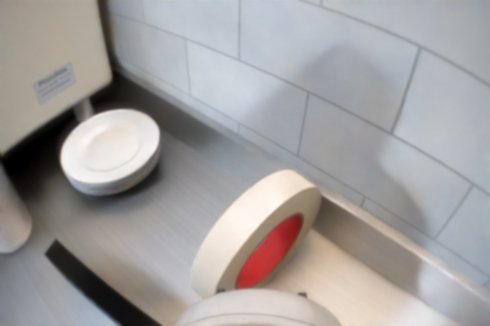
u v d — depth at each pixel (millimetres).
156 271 323
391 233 285
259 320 83
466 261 245
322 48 238
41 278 306
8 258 316
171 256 335
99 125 423
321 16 221
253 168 368
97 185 358
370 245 307
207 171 414
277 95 298
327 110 270
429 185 238
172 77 396
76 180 362
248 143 360
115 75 475
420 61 190
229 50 305
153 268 325
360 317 291
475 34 150
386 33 196
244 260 232
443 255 262
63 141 449
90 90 431
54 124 476
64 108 411
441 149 214
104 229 354
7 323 260
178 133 440
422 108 208
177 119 420
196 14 304
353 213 301
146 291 308
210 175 409
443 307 277
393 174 258
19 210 317
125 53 442
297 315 112
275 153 348
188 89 388
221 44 307
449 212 236
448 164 216
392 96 221
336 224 325
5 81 313
